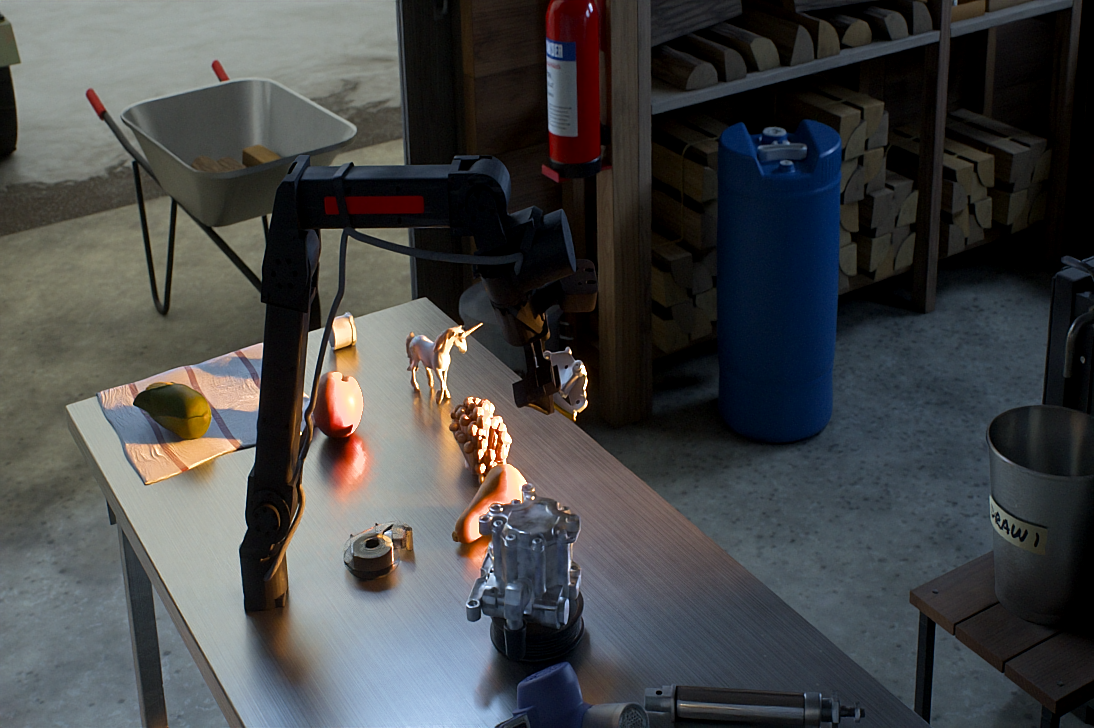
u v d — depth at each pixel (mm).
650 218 4247
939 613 2898
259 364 2533
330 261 5558
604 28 4040
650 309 4329
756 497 4020
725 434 4320
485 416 2146
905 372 4601
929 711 3022
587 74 3983
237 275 5482
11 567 3885
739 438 4297
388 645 1849
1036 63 5595
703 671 1779
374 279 5396
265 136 5286
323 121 4966
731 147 4097
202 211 4734
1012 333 4799
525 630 1759
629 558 1990
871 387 4527
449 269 4667
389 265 5501
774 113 4833
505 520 1818
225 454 2277
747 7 4585
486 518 1816
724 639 1831
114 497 2192
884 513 3926
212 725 3308
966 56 5392
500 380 2448
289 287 1776
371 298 5253
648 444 4290
